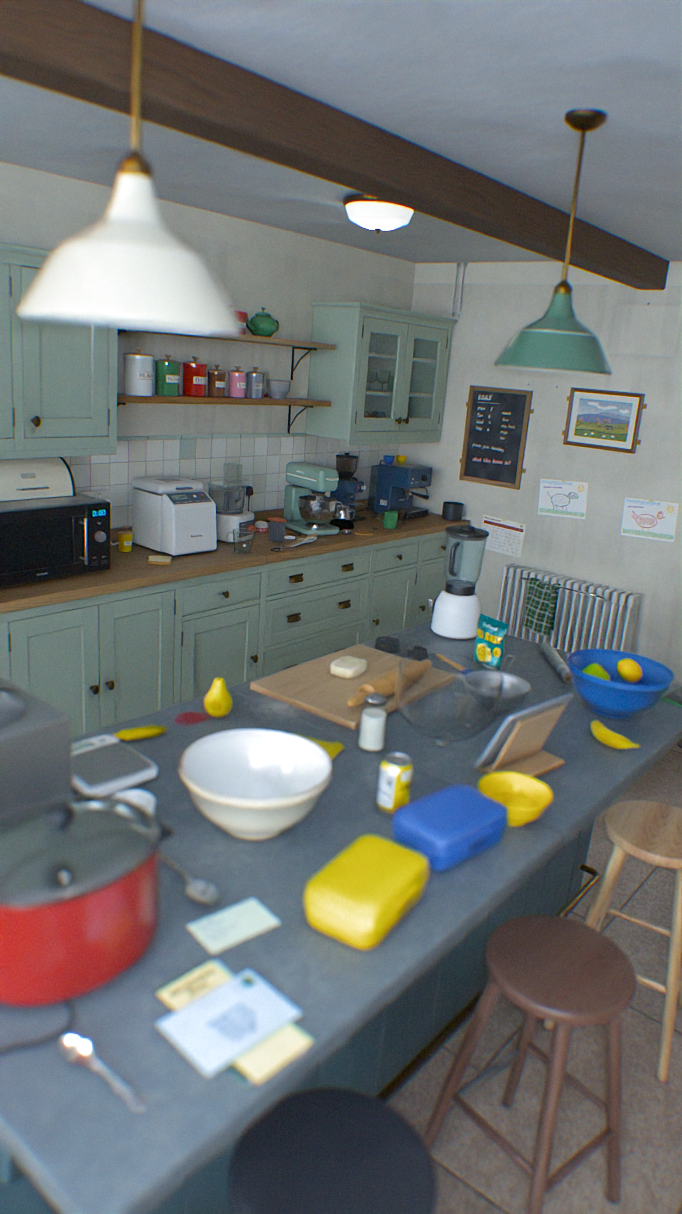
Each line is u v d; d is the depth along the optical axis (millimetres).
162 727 1934
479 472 5035
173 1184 892
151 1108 956
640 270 3867
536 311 4626
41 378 3017
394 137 2320
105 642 3214
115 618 3228
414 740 1998
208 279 1102
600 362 2069
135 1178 868
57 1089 969
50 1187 862
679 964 2125
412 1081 2118
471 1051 1738
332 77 1890
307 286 4405
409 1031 2015
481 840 1512
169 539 3586
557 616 4709
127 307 1015
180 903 1332
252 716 2061
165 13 1583
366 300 4802
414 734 2032
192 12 1571
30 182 3114
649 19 1437
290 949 1247
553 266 4516
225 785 1643
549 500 4781
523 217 2953
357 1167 1189
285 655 4096
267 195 3327
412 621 4940
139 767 1708
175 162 2856
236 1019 1095
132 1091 976
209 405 4082
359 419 4496
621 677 2365
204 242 3815
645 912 2891
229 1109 964
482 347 4884
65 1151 891
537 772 1856
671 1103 2096
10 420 2955
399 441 4835
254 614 3843
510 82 1827
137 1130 925
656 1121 2040
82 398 3169
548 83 1809
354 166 2226
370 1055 1877
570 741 2059
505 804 1710
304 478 4299
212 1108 963
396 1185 1164
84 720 3229
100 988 1136
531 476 4831
